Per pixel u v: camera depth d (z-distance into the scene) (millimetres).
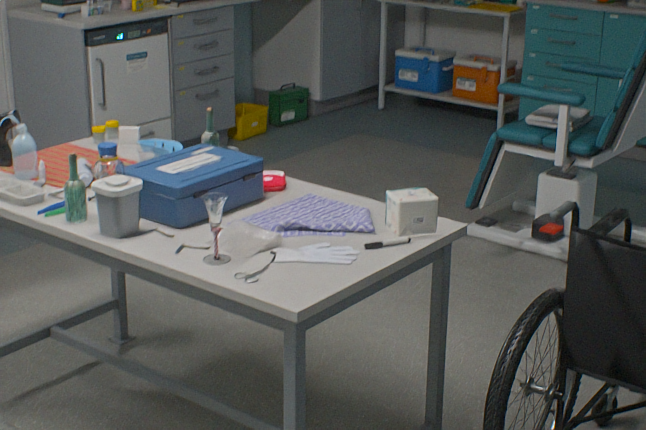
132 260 2763
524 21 7142
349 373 3827
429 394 3150
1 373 3799
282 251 2749
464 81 7016
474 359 3938
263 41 7344
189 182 2918
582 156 4652
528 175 6053
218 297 2649
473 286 4570
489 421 2882
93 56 5523
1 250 4899
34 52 5721
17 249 4912
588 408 3298
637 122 4651
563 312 2985
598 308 2904
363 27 7347
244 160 3109
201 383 3746
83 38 5458
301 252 2754
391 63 7714
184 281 2655
